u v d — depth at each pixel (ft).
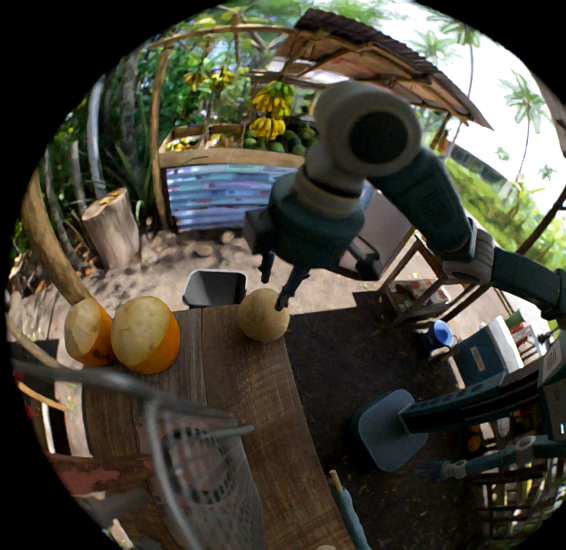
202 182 4.444
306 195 0.473
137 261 4.211
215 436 0.425
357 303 5.622
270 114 3.437
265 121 3.433
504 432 2.619
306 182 0.446
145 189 4.101
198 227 5.422
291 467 0.937
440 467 1.766
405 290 5.487
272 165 4.896
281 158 4.772
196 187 4.460
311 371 4.144
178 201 4.542
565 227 53.464
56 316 1.930
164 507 0.439
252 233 0.515
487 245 0.767
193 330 1.259
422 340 5.461
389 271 6.973
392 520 2.285
